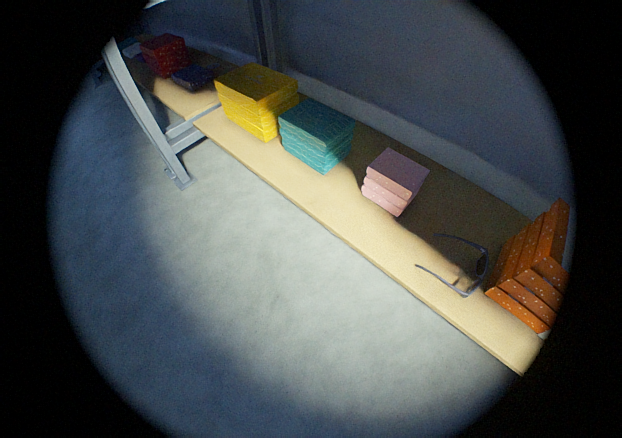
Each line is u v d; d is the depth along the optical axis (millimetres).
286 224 897
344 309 724
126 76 605
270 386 608
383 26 686
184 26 1469
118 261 812
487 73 573
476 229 627
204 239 864
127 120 1323
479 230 625
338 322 703
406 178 573
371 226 636
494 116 634
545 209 673
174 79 1088
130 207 950
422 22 601
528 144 606
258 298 745
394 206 626
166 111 1351
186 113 950
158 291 753
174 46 1072
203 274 789
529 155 622
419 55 674
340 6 728
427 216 653
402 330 686
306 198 691
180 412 559
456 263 573
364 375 621
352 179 731
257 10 876
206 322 702
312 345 668
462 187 711
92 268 792
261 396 593
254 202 957
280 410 574
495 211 660
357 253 828
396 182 566
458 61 608
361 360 643
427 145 868
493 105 616
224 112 899
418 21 606
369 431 541
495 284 489
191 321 703
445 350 648
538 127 554
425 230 628
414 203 678
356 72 873
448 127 764
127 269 795
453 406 560
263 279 780
